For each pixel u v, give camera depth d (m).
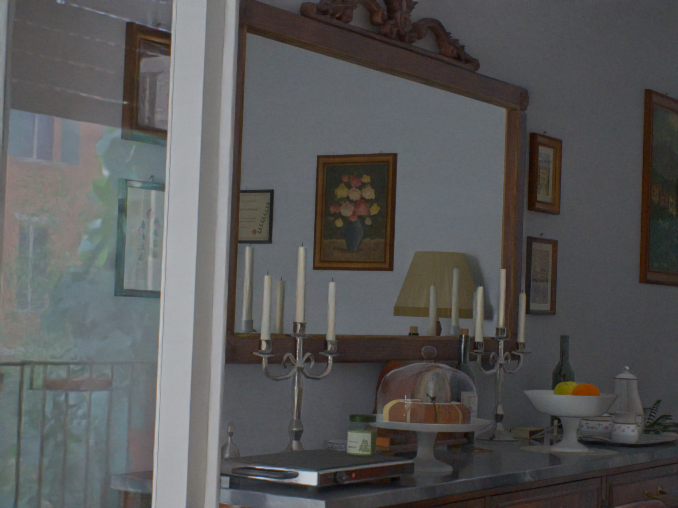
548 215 4.712
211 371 2.390
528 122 4.588
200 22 2.378
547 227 4.707
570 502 3.671
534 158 4.583
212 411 2.385
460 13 4.221
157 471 2.378
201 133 2.366
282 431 3.516
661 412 5.535
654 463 4.143
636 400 4.353
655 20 5.451
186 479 2.344
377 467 2.983
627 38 5.234
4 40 2.644
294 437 3.382
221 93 2.410
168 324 2.381
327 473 2.833
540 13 4.652
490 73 4.376
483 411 4.358
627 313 5.255
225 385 3.331
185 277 2.367
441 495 3.079
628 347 5.265
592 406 3.876
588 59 4.958
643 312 5.379
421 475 3.210
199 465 2.369
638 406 4.350
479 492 3.282
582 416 3.896
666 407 5.576
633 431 4.151
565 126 4.812
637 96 5.314
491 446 4.003
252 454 3.418
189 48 2.388
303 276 3.401
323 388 3.658
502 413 4.215
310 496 2.774
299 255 3.404
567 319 4.837
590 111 4.975
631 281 5.283
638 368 5.344
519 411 4.554
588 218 4.969
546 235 4.701
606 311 5.101
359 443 3.071
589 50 4.964
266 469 2.875
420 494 3.007
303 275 3.401
